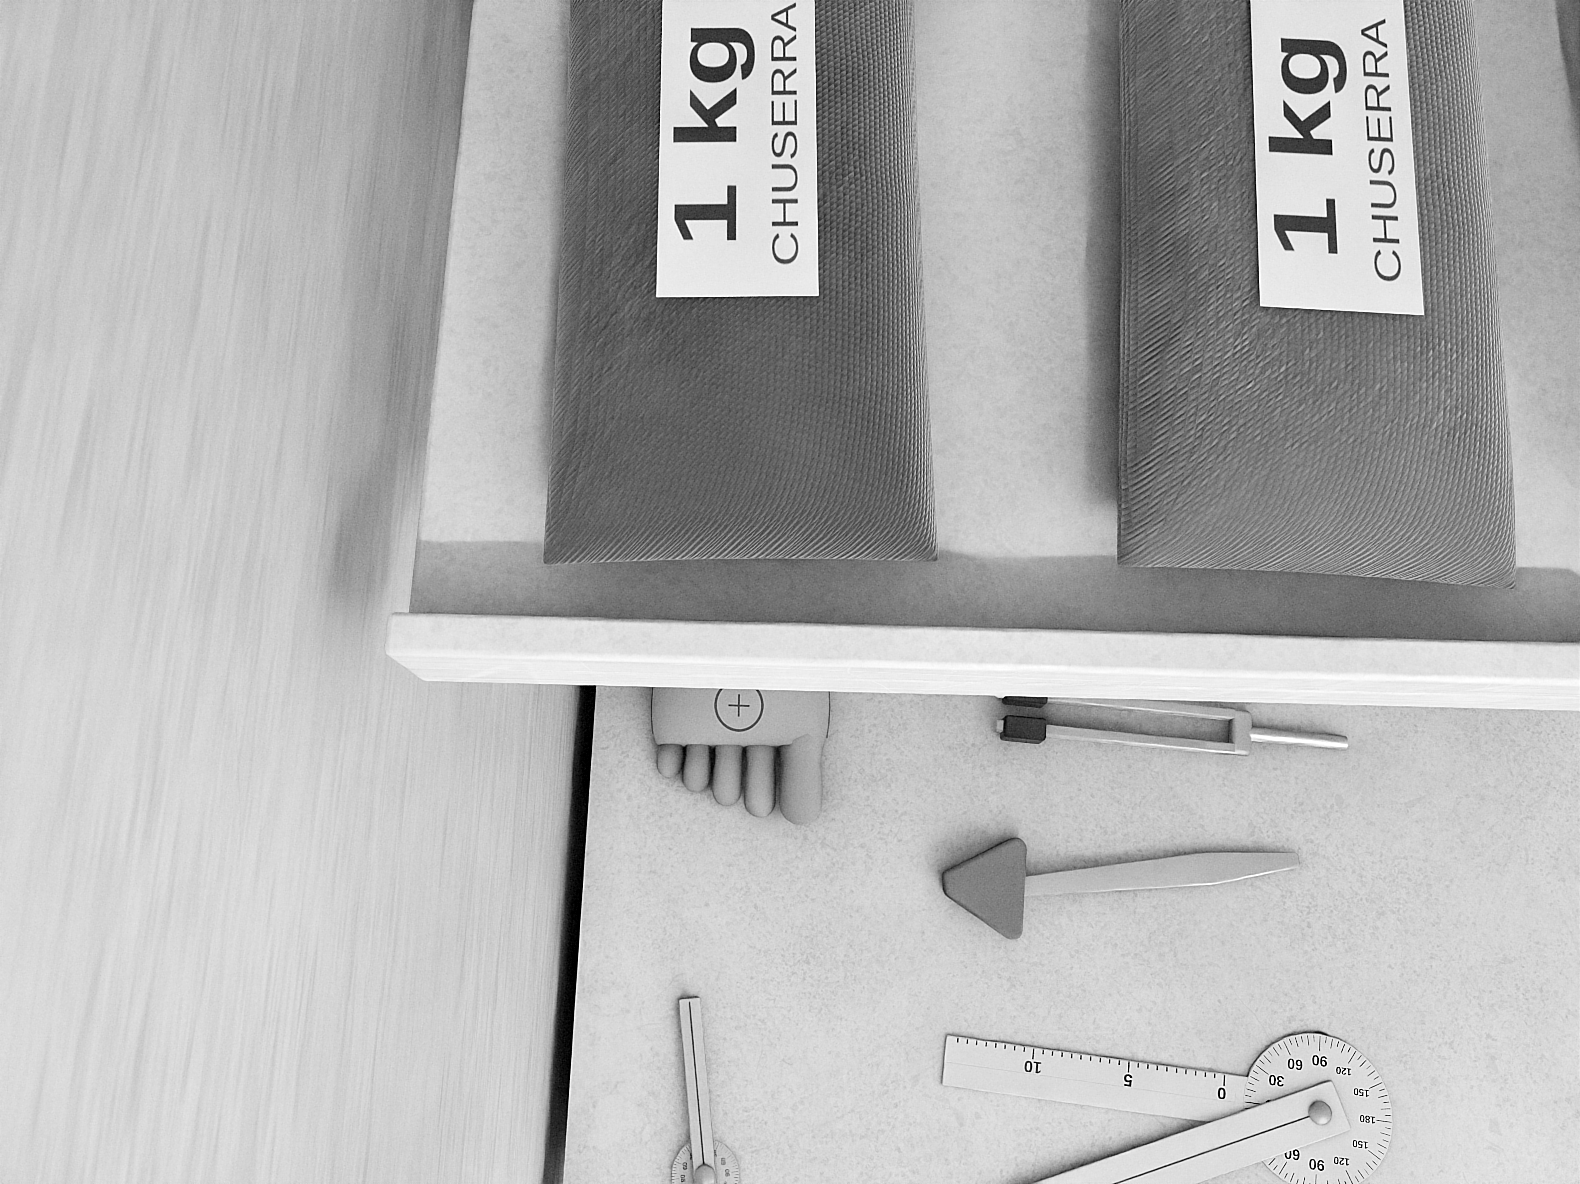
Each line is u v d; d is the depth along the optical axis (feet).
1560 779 2.490
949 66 1.376
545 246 1.323
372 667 1.345
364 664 1.320
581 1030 2.376
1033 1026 2.377
